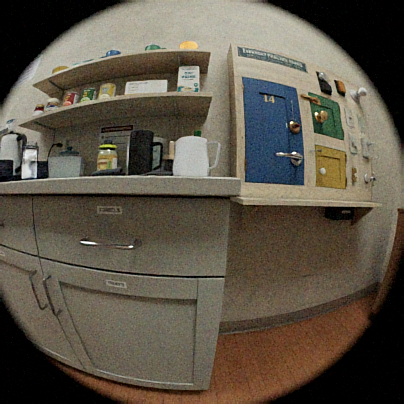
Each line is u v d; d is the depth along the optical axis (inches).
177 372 18.12
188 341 17.46
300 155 27.86
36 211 15.47
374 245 38.25
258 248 36.99
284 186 30.80
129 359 17.78
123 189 13.94
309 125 29.83
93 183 13.84
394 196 36.92
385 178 36.39
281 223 36.63
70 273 16.16
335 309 39.14
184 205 15.73
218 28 32.01
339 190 31.11
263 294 38.10
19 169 20.86
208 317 16.80
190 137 18.25
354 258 38.24
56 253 15.92
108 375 17.99
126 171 34.40
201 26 31.89
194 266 16.23
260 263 37.32
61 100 32.88
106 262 16.07
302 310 38.93
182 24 31.71
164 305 16.90
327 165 30.87
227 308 38.21
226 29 32.06
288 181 30.75
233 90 30.26
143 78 33.28
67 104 26.77
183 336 17.36
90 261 16.04
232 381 22.76
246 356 29.69
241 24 31.82
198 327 16.91
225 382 22.68
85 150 34.45
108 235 15.84
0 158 18.18
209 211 15.81
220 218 15.88
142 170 23.20
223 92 33.97
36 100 32.49
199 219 15.85
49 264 16.03
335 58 32.63
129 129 34.13
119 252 15.99
